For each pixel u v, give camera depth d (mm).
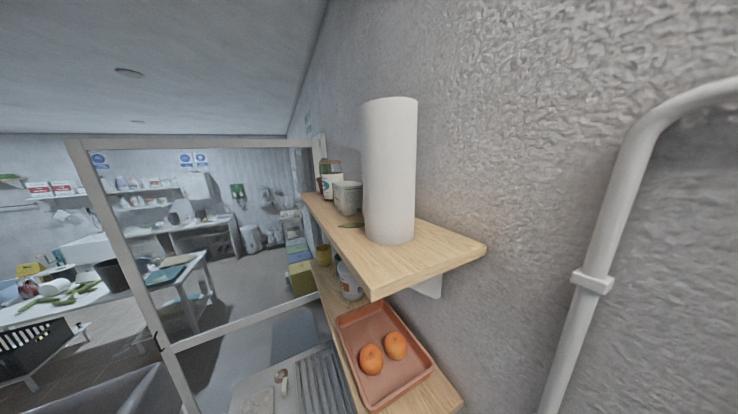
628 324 178
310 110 1366
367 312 611
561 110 197
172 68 1162
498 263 282
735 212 128
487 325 315
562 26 187
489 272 297
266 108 2095
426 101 361
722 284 136
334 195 559
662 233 154
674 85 140
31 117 1984
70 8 705
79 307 1573
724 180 130
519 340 272
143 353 1921
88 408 981
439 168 357
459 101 299
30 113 1857
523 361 271
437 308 425
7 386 1698
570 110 191
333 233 369
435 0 310
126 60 1054
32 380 1628
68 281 1805
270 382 973
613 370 191
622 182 157
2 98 1473
